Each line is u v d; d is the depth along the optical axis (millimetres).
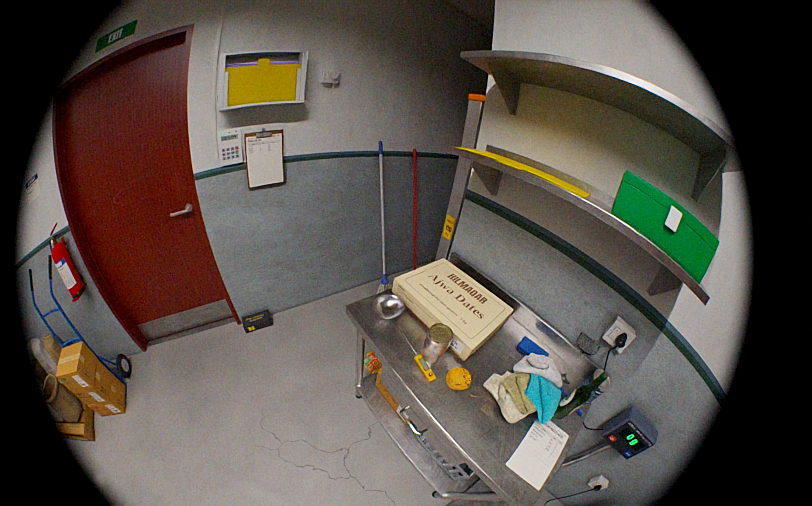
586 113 396
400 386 600
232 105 770
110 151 505
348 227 1746
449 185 2147
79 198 421
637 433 240
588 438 490
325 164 1368
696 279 130
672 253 189
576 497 420
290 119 1081
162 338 1239
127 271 876
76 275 446
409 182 1846
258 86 788
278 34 724
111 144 491
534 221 677
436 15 1029
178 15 295
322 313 1838
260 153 1073
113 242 735
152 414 714
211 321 1515
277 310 1754
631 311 403
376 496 743
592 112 378
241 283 1436
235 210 1173
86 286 563
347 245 1835
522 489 284
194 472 558
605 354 486
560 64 272
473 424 470
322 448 956
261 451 849
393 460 940
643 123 247
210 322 1513
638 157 303
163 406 810
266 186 1220
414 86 1358
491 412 497
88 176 433
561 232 598
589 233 512
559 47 349
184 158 890
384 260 1840
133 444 437
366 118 1334
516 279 793
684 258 160
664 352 272
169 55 468
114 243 743
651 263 334
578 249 556
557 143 520
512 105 583
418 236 2287
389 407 1067
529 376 550
